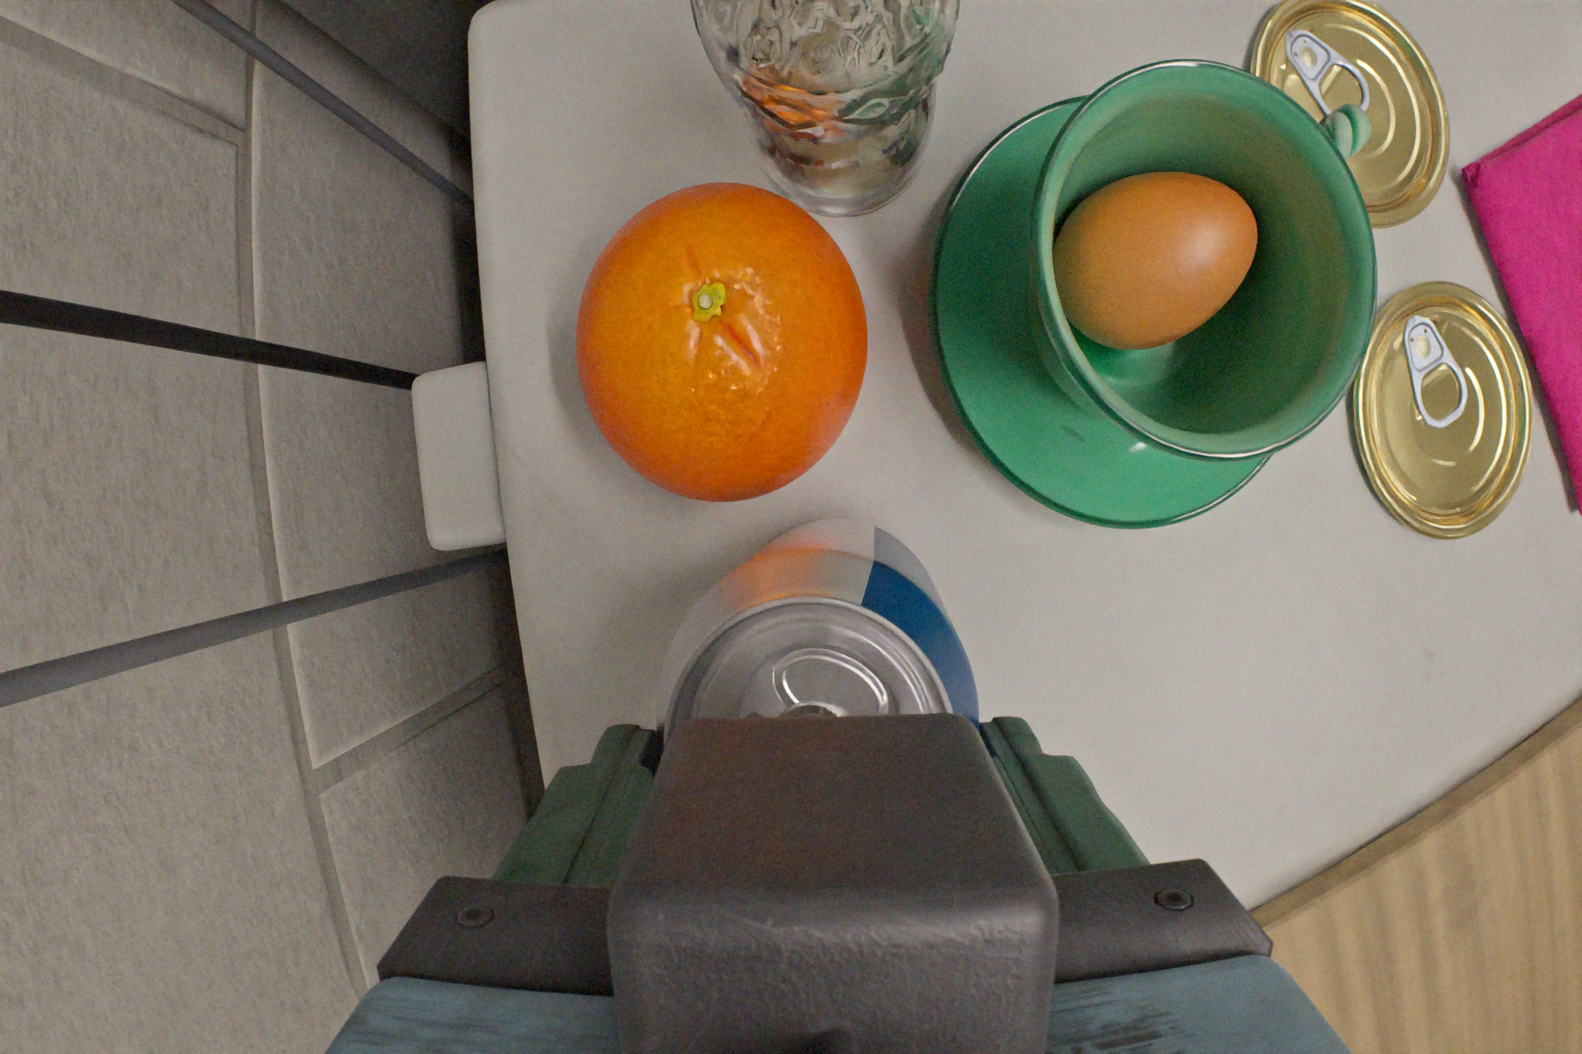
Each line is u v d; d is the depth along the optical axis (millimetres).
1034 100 257
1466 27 241
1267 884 264
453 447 289
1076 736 266
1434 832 243
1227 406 212
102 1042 178
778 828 64
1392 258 250
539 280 271
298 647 320
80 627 206
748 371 195
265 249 316
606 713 277
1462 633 254
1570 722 241
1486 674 254
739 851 60
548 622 277
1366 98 245
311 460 343
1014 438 249
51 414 201
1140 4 252
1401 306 246
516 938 84
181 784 241
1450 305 248
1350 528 256
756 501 270
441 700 439
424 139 466
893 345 264
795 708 157
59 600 199
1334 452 255
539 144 269
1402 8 243
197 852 242
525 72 268
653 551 273
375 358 403
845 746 79
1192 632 262
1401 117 245
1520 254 236
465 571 373
